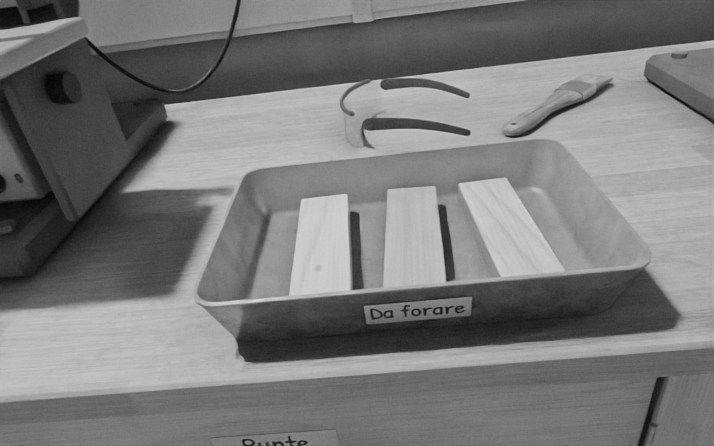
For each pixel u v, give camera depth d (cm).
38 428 39.7
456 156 48.4
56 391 34.8
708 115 56.9
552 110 63.5
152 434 40.1
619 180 49.2
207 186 58.8
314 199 48.3
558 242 41.5
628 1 86.0
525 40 89.5
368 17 81.8
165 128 77.3
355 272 41.4
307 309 33.4
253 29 83.4
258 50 90.6
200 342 37.2
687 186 46.9
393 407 38.2
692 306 34.5
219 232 40.3
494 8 86.7
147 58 91.5
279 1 80.7
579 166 42.3
